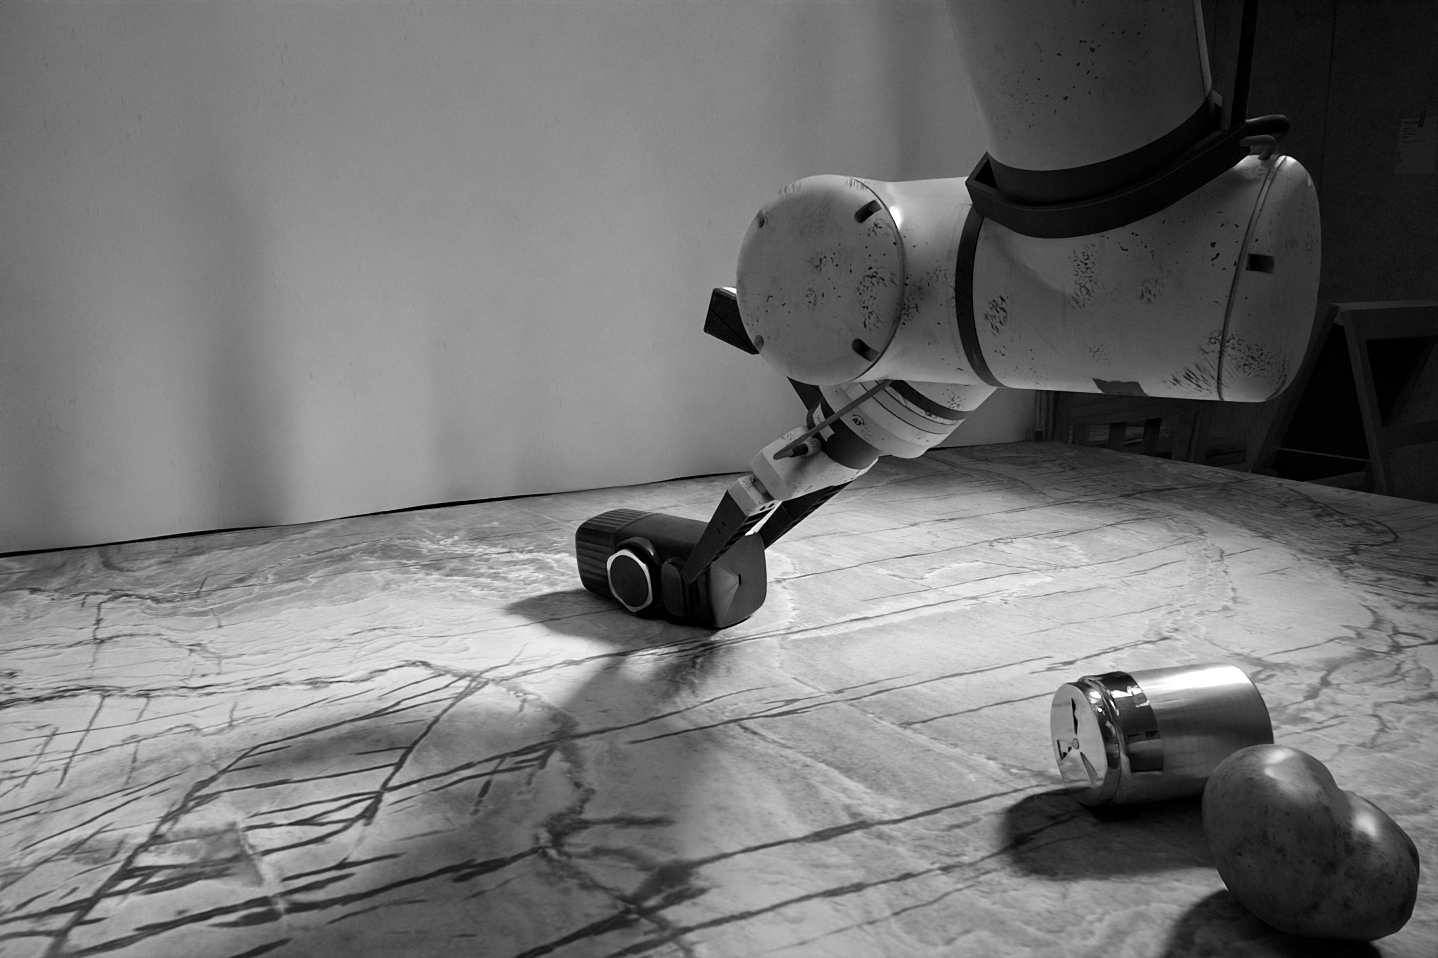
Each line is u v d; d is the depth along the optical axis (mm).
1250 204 407
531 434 1301
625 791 556
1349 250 3169
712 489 1332
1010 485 1336
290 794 557
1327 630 790
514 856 495
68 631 819
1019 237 451
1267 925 436
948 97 1534
